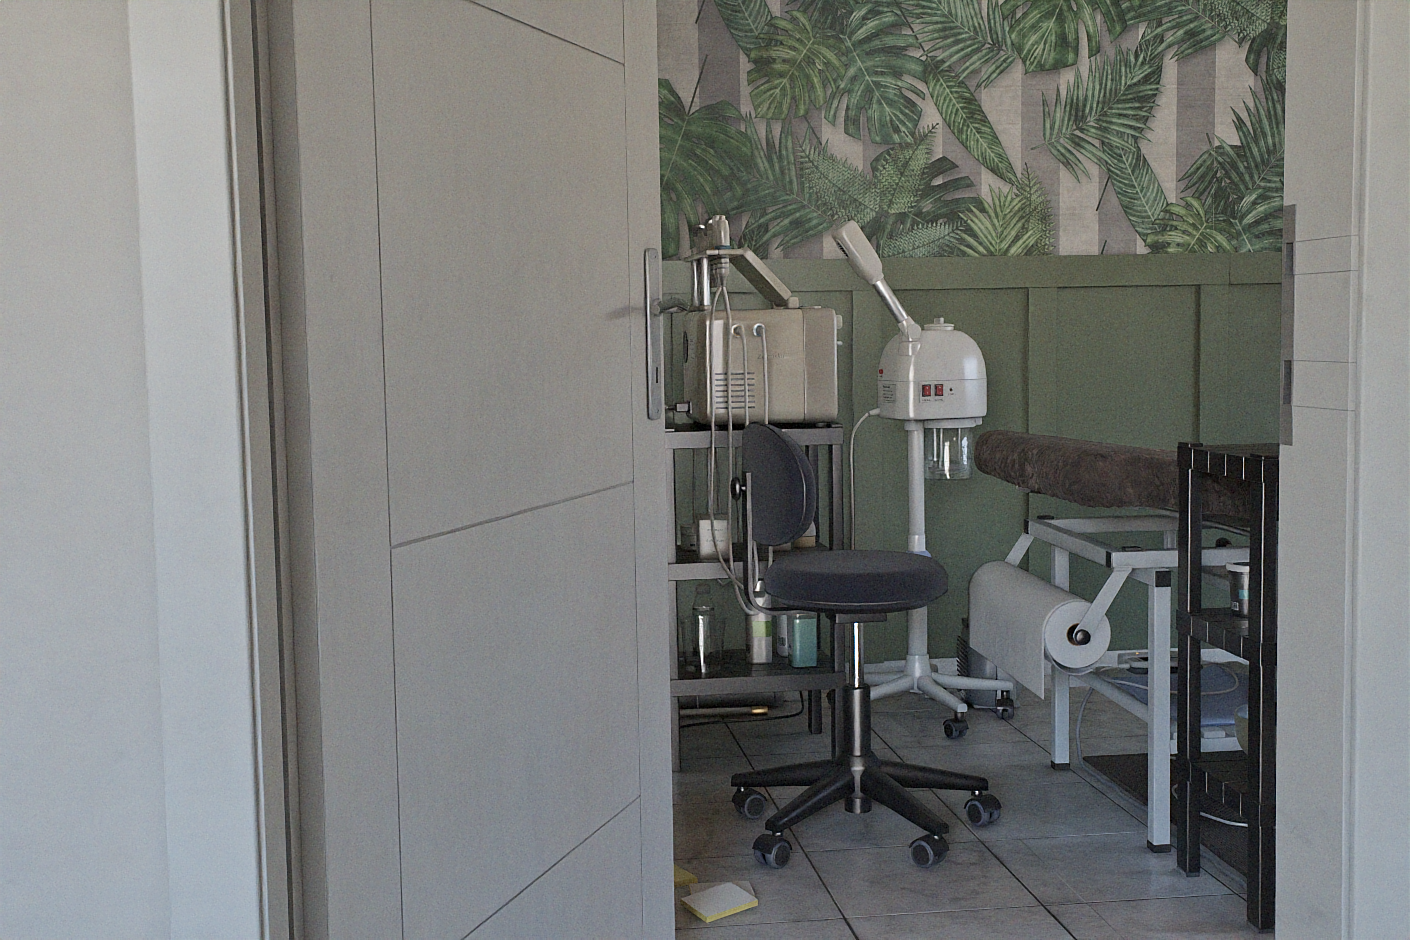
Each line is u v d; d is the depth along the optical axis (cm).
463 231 171.2
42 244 126.5
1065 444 295.3
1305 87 147.9
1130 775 334.0
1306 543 149.9
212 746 130.3
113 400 128.2
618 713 215.9
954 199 420.9
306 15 142.3
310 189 143.0
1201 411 433.8
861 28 413.9
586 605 204.8
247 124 134.1
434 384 165.4
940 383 372.8
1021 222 423.8
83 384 127.8
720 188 412.6
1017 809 314.2
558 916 197.4
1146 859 284.4
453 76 168.8
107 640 129.7
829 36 413.0
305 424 143.8
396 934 159.2
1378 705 143.5
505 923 183.0
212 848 131.0
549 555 193.6
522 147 185.2
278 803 140.7
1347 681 144.1
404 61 158.9
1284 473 153.5
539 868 191.8
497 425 179.6
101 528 128.9
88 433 128.2
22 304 126.7
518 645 185.5
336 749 148.1
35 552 128.4
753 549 334.1
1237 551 287.5
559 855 197.5
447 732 169.0
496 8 178.4
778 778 306.0
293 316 143.2
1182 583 272.5
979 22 417.9
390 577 157.2
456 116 169.5
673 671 342.2
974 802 303.8
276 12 141.1
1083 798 320.8
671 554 340.1
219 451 128.4
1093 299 428.2
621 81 214.6
